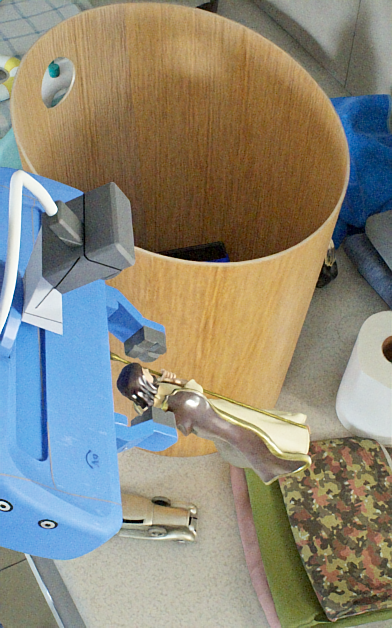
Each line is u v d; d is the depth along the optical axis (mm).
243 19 1301
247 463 505
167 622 744
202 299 612
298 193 781
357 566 752
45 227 353
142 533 787
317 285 963
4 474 326
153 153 819
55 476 351
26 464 343
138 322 454
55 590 1016
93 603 754
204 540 794
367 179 977
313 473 809
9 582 1662
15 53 1105
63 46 673
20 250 413
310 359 919
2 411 339
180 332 649
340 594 724
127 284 608
